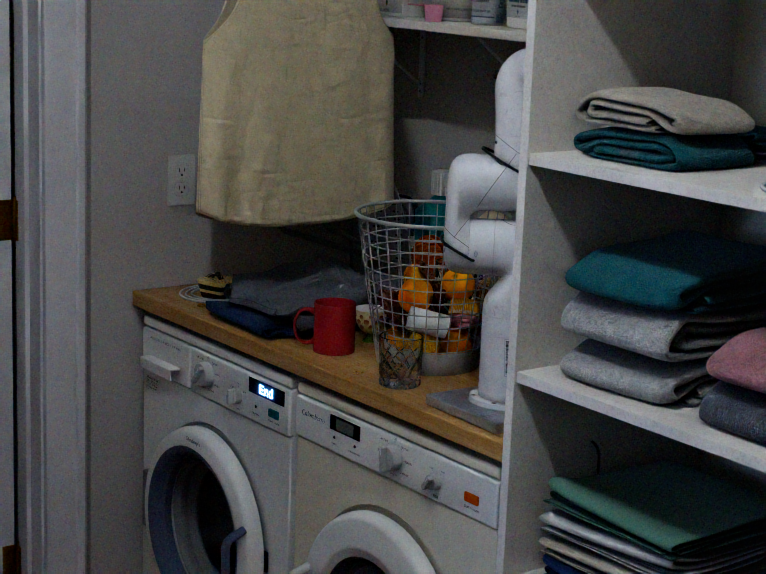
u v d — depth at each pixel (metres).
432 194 3.806
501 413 2.691
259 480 3.240
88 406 3.575
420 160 3.830
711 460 2.780
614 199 2.551
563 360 2.465
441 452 2.744
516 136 2.631
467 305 3.039
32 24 3.362
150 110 3.513
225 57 3.065
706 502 2.520
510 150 2.639
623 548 2.404
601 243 2.552
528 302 2.482
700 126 2.273
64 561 3.607
